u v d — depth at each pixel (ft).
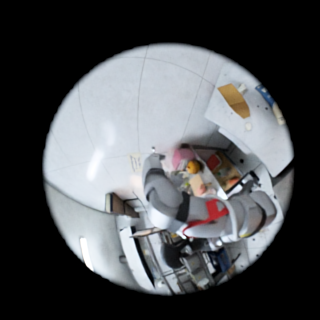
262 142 0.461
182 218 0.217
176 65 0.450
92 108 0.570
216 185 1.329
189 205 0.269
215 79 0.651
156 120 1.300
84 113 0.531
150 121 1.276
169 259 0.450
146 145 1.709
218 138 2.309
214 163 2.821
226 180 2.565
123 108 0.876
